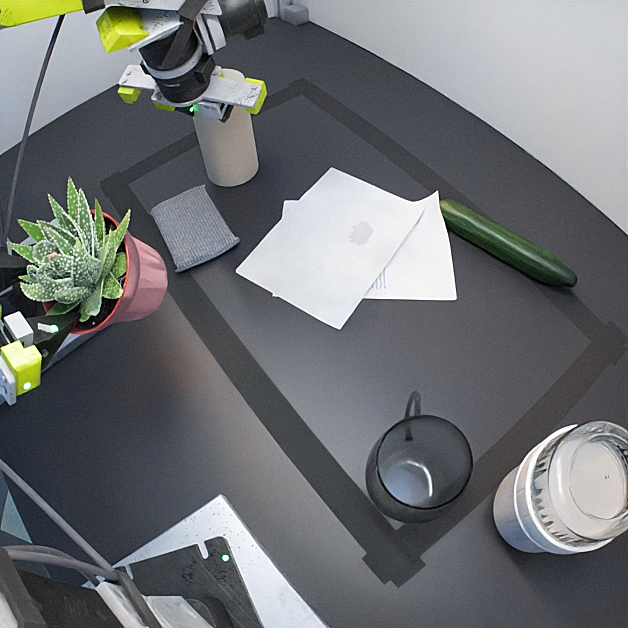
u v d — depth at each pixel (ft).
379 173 2.136
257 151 2.231
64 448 1.520
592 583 1.242
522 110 2.084
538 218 2.002
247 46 2.792
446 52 2.235
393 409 1.591
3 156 2.386
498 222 1.988
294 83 2.529
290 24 2.945
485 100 2.243
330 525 1.404
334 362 1.681
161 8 1.023
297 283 1.841
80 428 1.560
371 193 2.070
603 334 1.705
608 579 1.240
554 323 1.737
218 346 1.719
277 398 1.618
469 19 1.963
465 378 1.639
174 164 2.212
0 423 1.558
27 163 2.321
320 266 1.877
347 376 1.654
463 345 1.702
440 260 1.879
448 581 1.297
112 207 2.087
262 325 1.759
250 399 1.618
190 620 0.930
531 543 1.136
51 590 0.571
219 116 1.559
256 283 1.847
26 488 0.855
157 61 1.214
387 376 1.651
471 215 1.843
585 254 1.902
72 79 2.411
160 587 1.218
